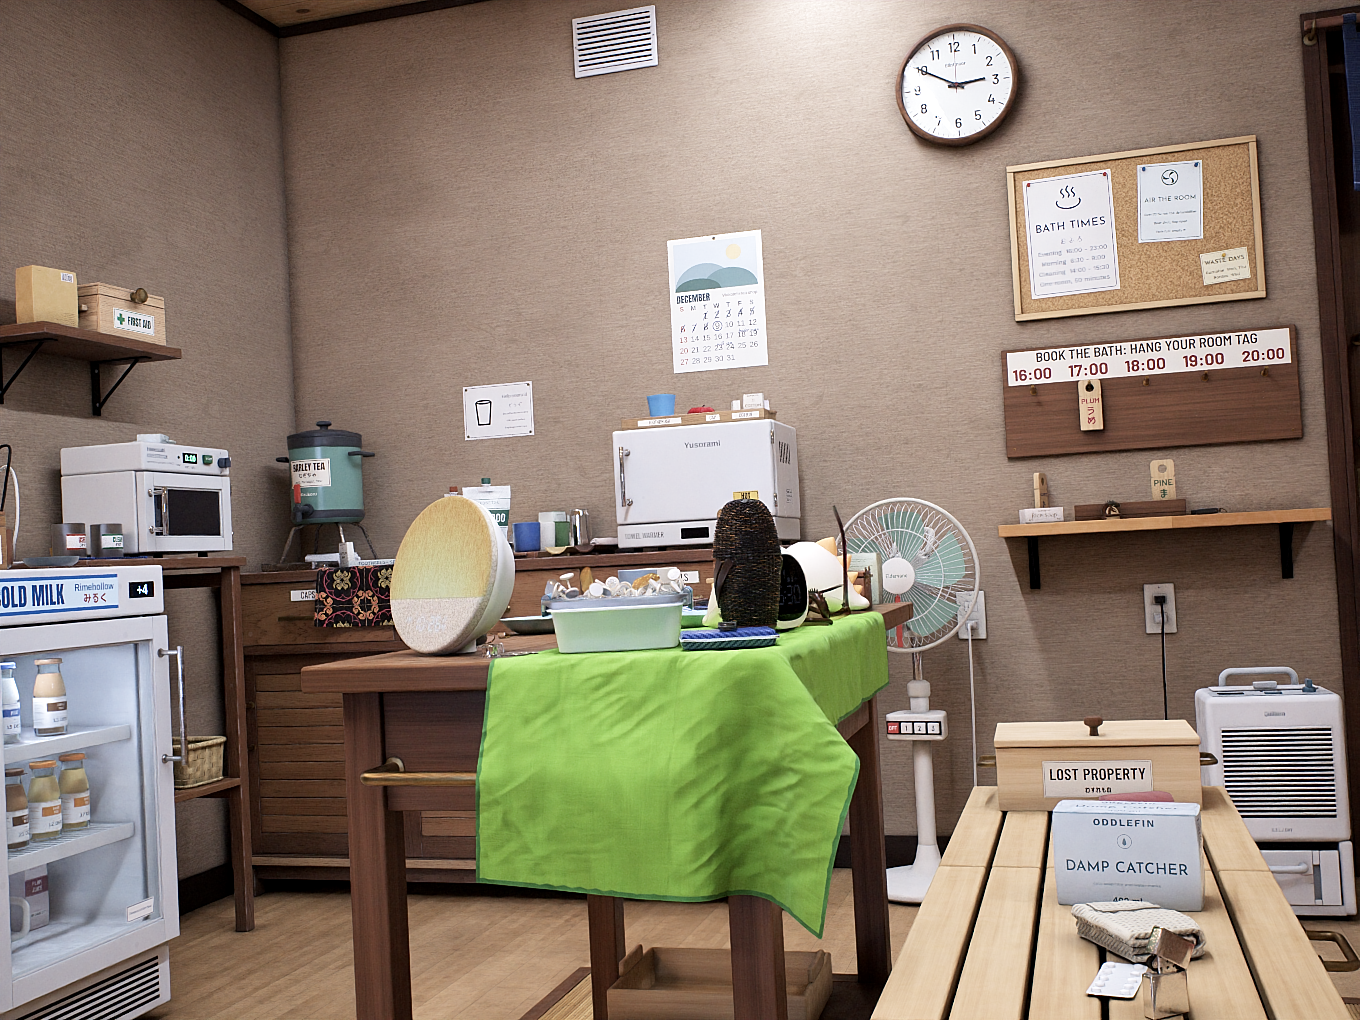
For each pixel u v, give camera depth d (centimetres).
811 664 138.7
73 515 298.1
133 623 250.2
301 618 342.1
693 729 126.3
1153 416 328.6
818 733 123.4
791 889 126.4
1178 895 140.6
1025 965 125.7
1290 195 322.0
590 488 371.8
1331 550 318.5
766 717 126.9
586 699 130.6
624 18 369.6
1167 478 318.6
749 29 360.6
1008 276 340.5
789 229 356.8
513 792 129.9
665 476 325.5
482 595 143.6
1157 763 192.1
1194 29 328.6
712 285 362.5
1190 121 328.6
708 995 176.4
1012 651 339.0
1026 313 338.2
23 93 301.6
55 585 232.3
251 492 375.6
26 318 284.2
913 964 127.4
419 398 387.1
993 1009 114.1
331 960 289.9
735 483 320.5
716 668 127.6
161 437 306.5
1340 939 130.6
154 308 312.8
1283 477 321.6
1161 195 329.3
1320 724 281.7
